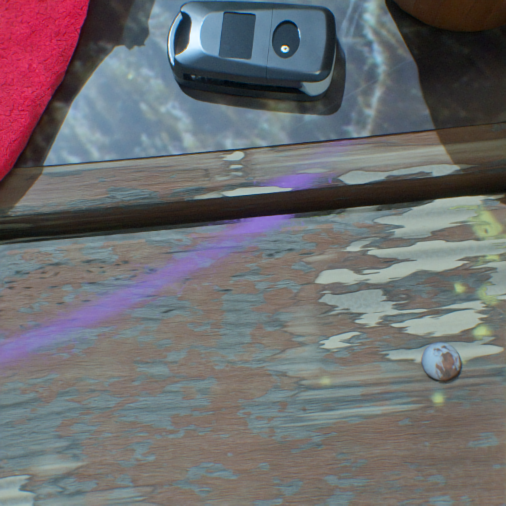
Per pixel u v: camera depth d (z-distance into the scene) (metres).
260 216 0.368
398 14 0.362
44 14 0.347
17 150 0.335
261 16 0.345
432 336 0.323
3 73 0.339
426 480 0.308
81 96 0.353
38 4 0.348
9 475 0.311
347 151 0.346
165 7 0.365
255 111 0.351
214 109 0.351
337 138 0.346
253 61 0.339
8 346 0.325
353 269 0.331
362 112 0.350
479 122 0.347
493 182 0.356
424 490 0.307
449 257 0.332
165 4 0.365
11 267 0.334
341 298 0.328
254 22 0.345
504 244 0.333
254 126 0.349
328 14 0.345
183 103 0.352
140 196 0.343
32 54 0.343
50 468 0.311
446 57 0.356
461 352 0.321
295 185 0.342
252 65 0.339
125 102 0.352
